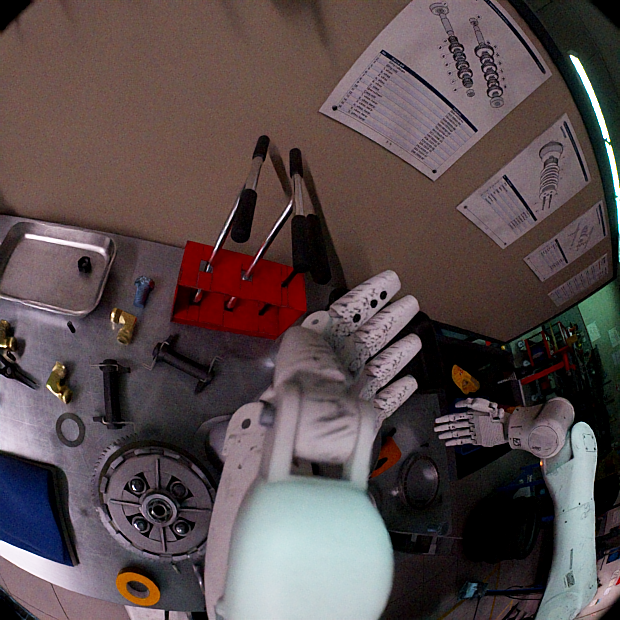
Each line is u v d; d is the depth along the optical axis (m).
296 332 0.064
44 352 0.256
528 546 1.133
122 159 0.288
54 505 0.166
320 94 0.257
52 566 0.104
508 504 1.435
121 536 0.169
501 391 1.007
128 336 0.327
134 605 0.145
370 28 0.174
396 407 0.137
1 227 0.245
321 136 0.312
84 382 0.280
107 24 0.098
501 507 1.420
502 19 0.110
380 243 0.510
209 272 0.349
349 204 0.423
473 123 0.273
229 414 0.375
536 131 0.257
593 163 0.264
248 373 0.420
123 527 0.177
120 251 0.386
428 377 0.621
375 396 0.140
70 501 0.191
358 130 0.302
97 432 0.263
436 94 0.244
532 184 0.351
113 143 0.260
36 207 0.294
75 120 0.201
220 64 0.206
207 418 0.356
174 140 0.286
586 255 0.528
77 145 0.237
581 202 0.362
